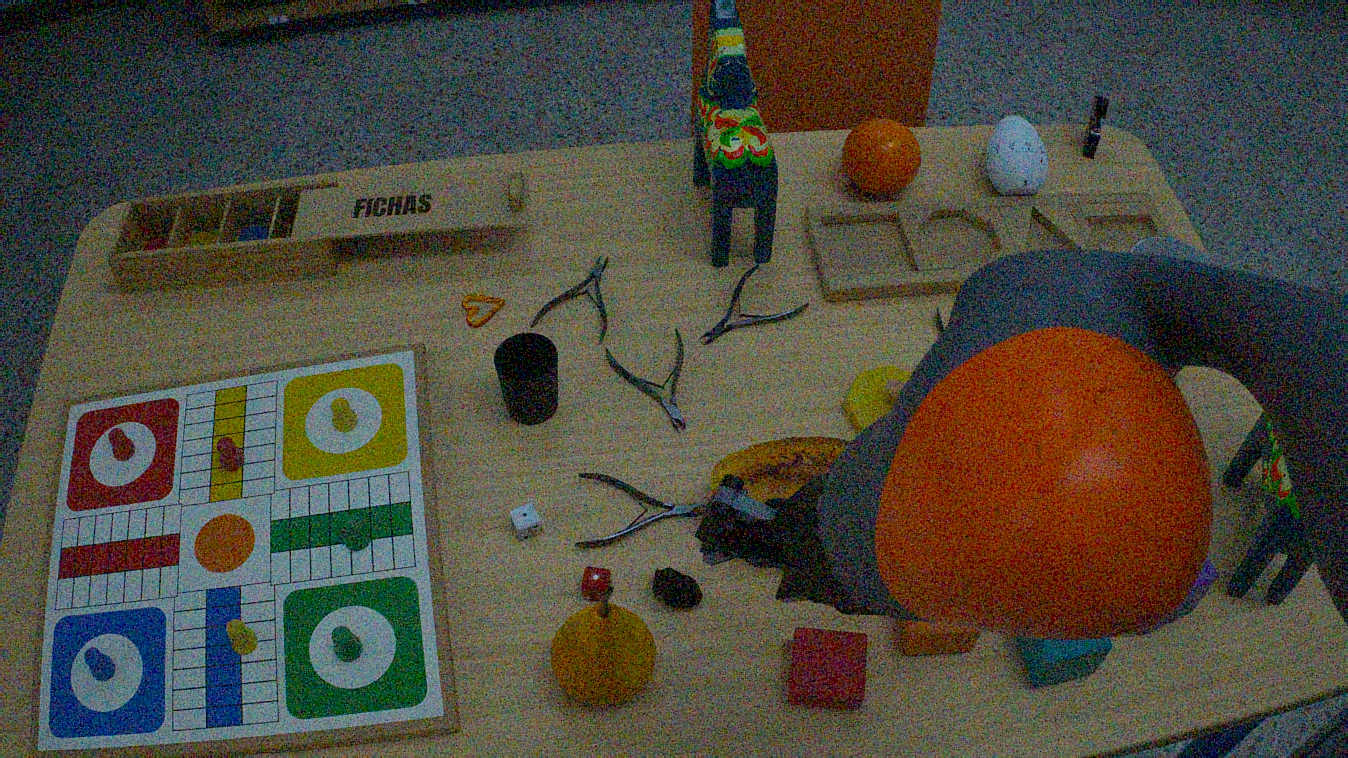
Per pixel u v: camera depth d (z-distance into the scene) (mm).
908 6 1469
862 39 1505
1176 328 448
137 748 749
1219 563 880
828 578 576
